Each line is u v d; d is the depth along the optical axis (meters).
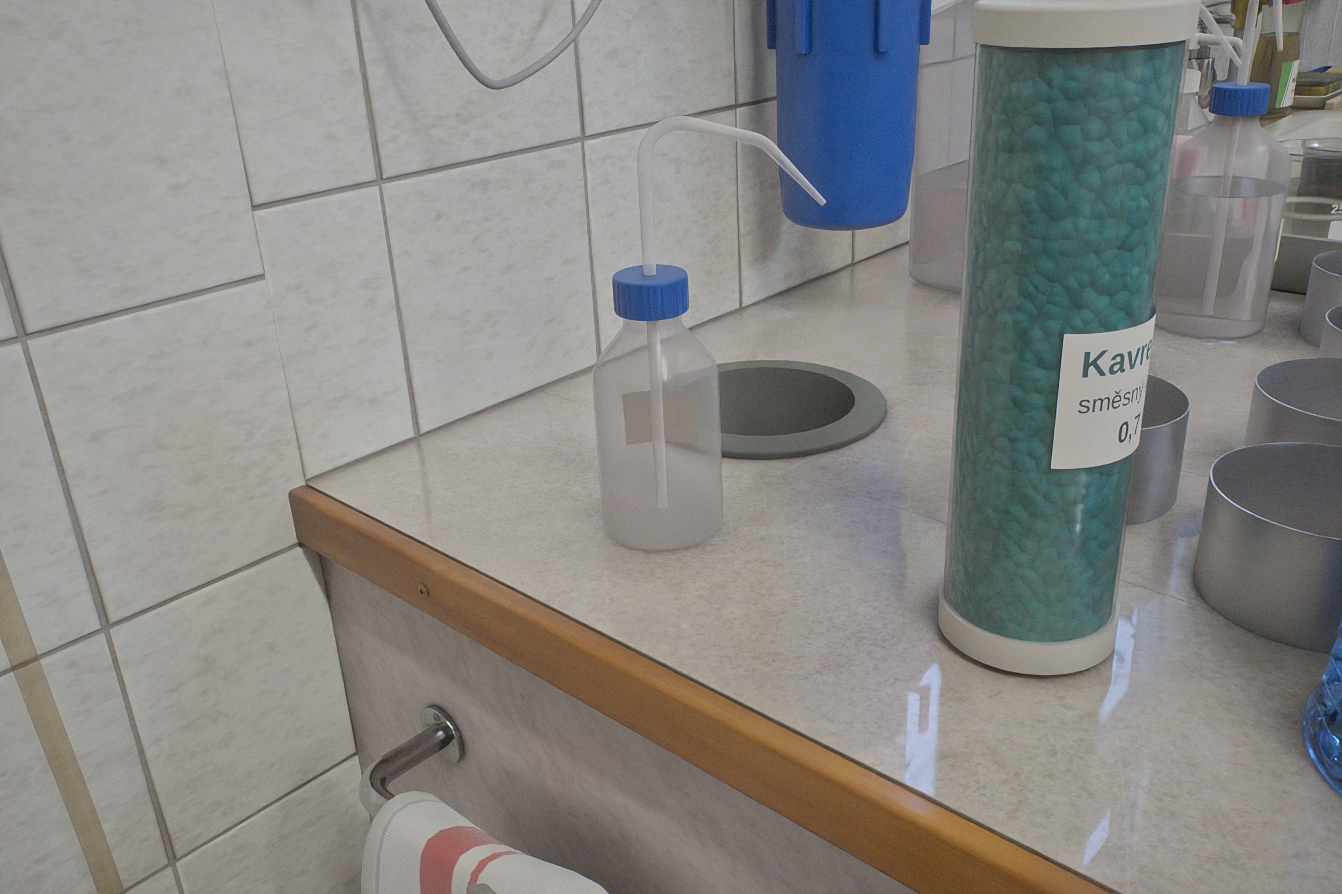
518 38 0.668
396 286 0.649
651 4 0.739
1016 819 0.372
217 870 0.653
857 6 0.723
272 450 0.614
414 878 0.533
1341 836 0.359
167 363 0.559
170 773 0.615
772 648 0.467
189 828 0.632
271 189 0.577
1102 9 0.342
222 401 0.585
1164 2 0.343
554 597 0.511
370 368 0.647
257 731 0.650
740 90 0.823
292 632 0.651
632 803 0.512
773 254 0.899
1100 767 0.393
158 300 0.549
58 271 0.512
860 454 0.634
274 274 0.590
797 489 0.598
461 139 0.655
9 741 0.547
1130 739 0.405
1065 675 0.441
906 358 0.770
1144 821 0.369
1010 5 0.357
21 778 0.556
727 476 0.616
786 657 0.461
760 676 0.450
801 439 0.642
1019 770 0.393
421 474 0.637
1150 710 0.420
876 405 0.682
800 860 0.443
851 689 0.439
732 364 0.758
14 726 0.547
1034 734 0.410
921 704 0.429
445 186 0.655
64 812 0.576
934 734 0.413
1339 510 0.509
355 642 0.659
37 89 0.488
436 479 0.630
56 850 0.578
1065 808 0.376
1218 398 0.682
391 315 0.649
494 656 0.554
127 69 0.513
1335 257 0.782
